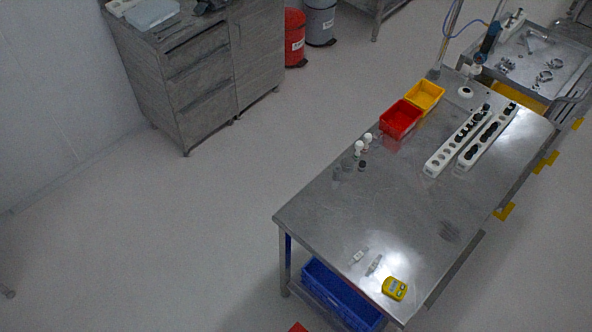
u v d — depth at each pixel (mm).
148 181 2700
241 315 2223
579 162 2844
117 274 2341
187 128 2586
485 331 2196
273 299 2275
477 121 1850
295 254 2427
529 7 3864
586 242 2501
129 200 2616
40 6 2030
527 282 2352
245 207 2601
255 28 2536
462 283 2343
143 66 2329
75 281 2314
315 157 2832
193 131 2644
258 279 2338
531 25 2349
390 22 3701
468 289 2324
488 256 2439
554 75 2132
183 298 2270
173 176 2725
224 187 2683
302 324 2201
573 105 2813
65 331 2162
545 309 2267
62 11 2119
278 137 2927
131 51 2320
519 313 2252
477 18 3755
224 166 2777
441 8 3833
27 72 2160
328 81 3258
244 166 2780
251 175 2739
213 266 2377
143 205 2597
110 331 2166
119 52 2462
